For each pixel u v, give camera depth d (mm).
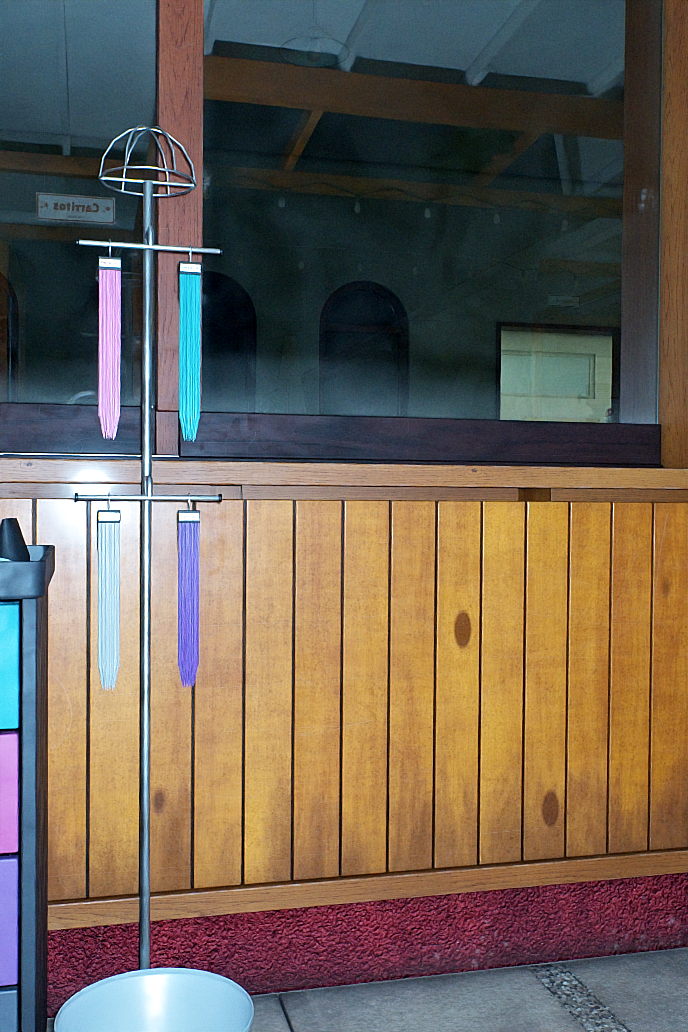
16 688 1229
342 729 1916
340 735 1923
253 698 1872
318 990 1918
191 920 1867
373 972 1952
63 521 1785
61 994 1814
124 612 1813
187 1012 1346
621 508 2043
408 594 1939
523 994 1909
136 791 1825
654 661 2068
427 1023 1802
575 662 2026
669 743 2080
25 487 1786
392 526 1929
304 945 1919
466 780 1975
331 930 1931
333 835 1914
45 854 1509
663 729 2076
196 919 1869
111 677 1553
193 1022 1343
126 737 1818
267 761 1881
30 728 1234
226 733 1861
